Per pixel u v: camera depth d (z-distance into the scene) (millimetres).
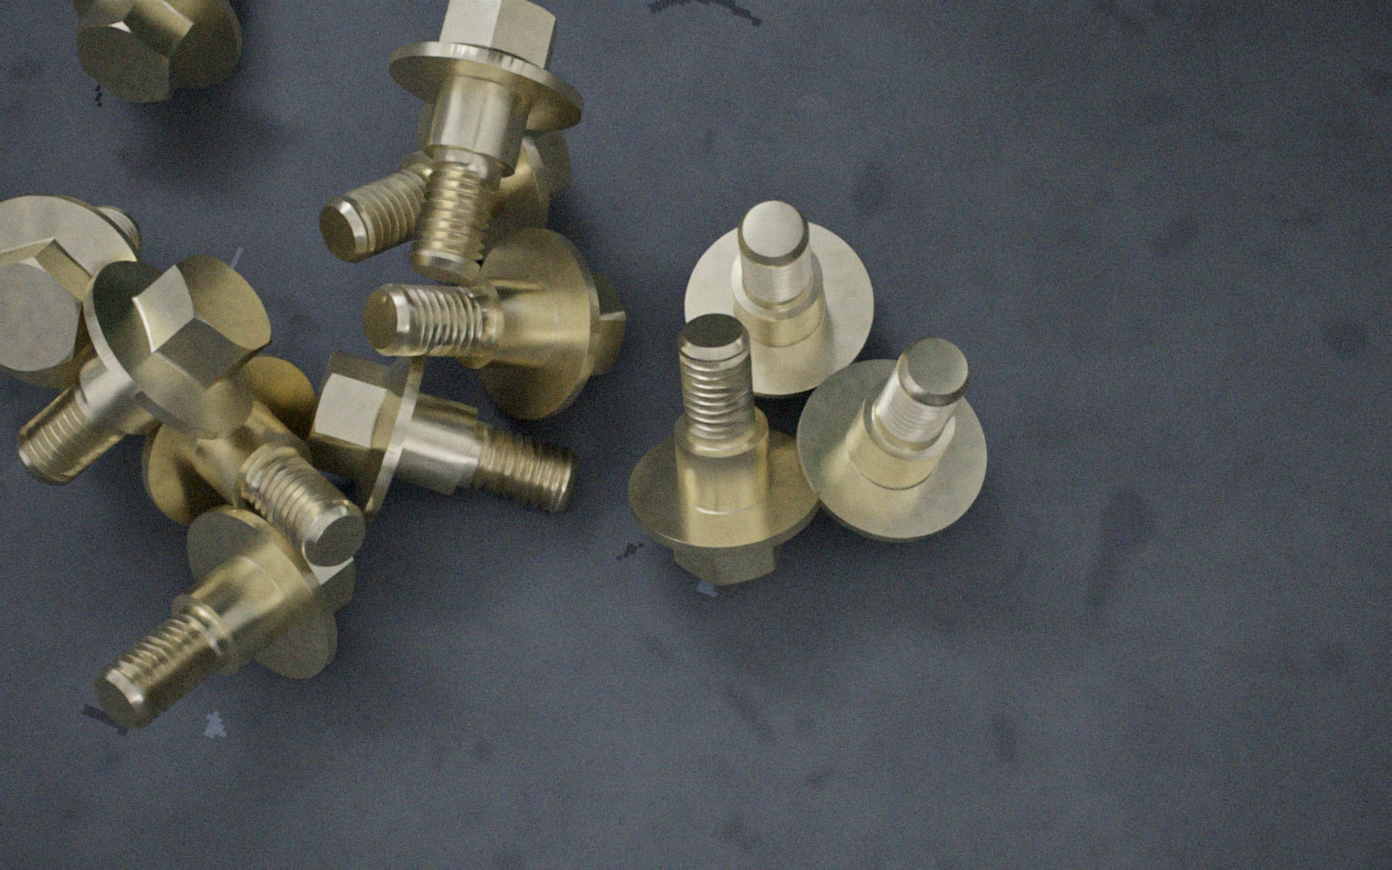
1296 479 426
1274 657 415
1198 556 421
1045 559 422
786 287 400
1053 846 406
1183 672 415
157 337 376
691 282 424
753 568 411
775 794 410
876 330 436
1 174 450
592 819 409
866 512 406
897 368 385
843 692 415
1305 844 405
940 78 452
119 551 426
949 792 409
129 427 387
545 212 423
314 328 439
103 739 416
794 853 407
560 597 422
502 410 433
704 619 420
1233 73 451
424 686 417
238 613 395
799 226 392
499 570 424
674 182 447
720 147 449
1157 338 435
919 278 439
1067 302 437
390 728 415
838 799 409
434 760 413
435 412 411
